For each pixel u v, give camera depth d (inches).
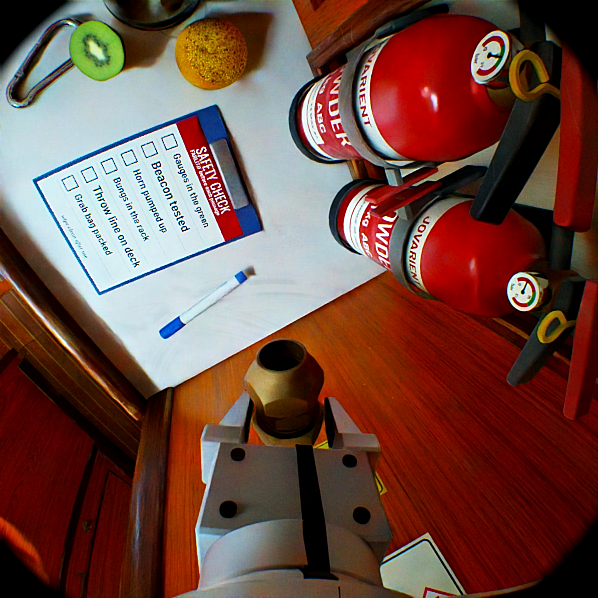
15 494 35.94
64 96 12.23
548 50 4.29
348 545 3.62
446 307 14.83
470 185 11.24
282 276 18.00
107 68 11.35
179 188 14.80
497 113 6.02
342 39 10.45
